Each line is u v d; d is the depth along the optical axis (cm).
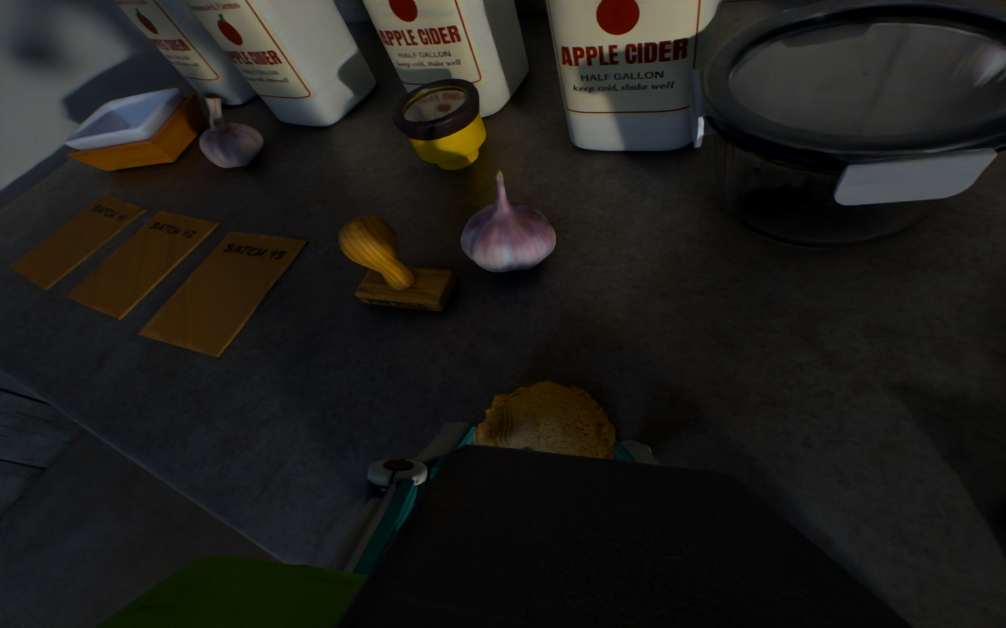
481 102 40.4
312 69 43.6
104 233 46.5
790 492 19.8
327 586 5.4
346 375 29.2
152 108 53.7
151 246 43.0
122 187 51.8
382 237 25.6
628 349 25.5
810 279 25.3
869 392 21.4
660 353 24.9
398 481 13.0
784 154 20.2
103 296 40.2
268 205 42.5
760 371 23.1
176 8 47.6
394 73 51.8
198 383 31.8
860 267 25.0
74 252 45.7
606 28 27.1
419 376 27.8
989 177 26.3
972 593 16.7
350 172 42.4
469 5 34.3
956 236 24.7
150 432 30.3
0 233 52.5
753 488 20.3
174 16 47.8
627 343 25.7
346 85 47.1
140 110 54.3
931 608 16.8
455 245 33.6
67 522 118.3
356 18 63.8
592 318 27.2
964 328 22.0
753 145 21.0
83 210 50.8
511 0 38.6
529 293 29.4
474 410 25.6
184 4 47.9
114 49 67.6
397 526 10.7
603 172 34.2
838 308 24.0
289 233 39.3
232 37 41.5
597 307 27.6
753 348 23.9
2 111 60.1
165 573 104.2
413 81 40.9
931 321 22.5
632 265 28.7
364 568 8.6
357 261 26.3
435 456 15.1
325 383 29.2
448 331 29.2
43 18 60.7
